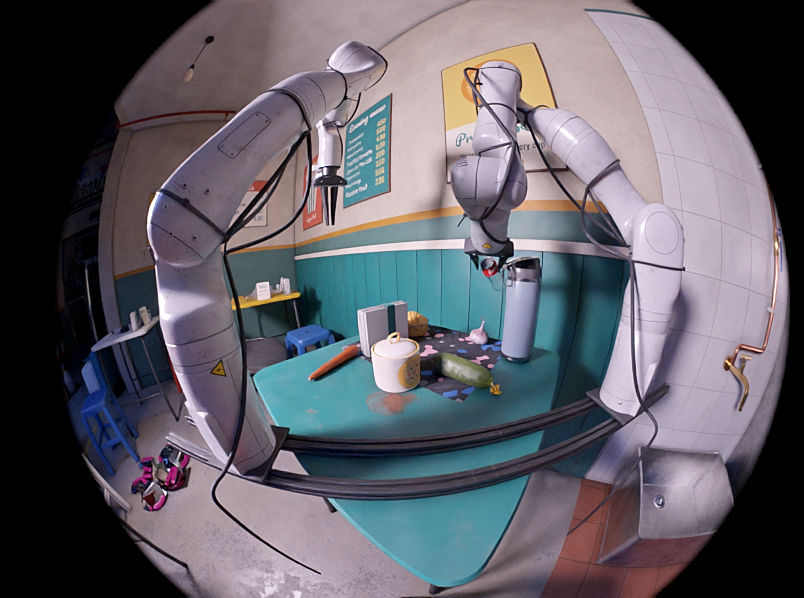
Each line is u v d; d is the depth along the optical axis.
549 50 0.349
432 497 0.186
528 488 0.686
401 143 0.970
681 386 0.355
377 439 0.255
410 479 0.194
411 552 0.119
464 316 0.944
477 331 0.600
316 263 1.842
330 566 0.346
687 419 0.312
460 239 0.872
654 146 0.284
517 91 0.264
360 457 0.240
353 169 1.252
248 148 0.127
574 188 0.548
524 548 0.406
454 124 0.747
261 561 0.256
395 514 0.163
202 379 0.128
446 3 0.392
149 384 0.894
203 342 0.130
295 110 0.153
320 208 1.636
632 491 0.324
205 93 0.553
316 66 0.903
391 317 0.572
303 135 0.183
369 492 0.174
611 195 0.234
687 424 0.307
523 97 0.524
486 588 0.275
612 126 0.368
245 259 1.787
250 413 0.177
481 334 0.589
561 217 0.607
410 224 1.050
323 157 0.501
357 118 1.136
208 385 0.133
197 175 0.092
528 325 0.455
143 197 0.643
